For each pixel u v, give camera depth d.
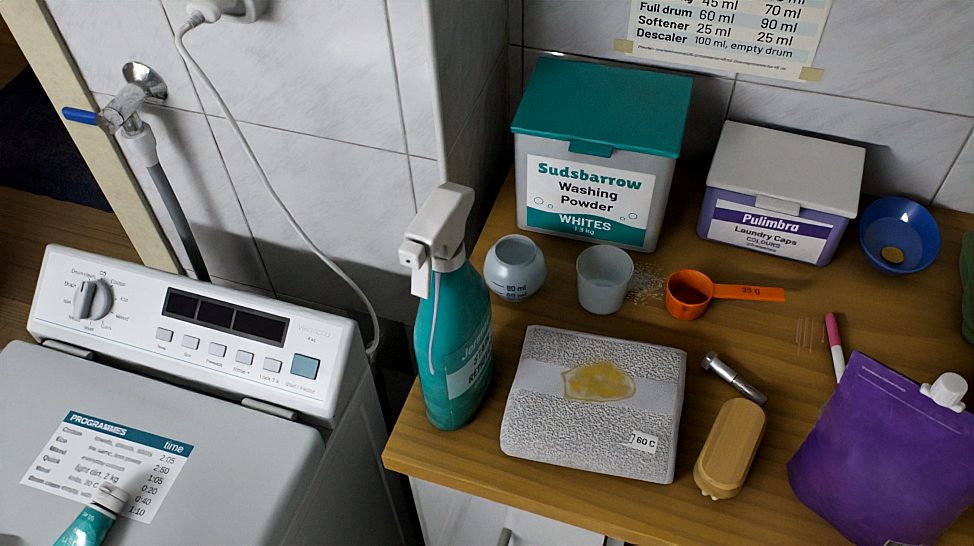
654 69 0.917
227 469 0.778
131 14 0.817
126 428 0.811
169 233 1.128
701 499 0.717
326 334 0.830
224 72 0.837
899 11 0.776
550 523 0.779
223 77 0.844
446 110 0.797
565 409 0.738
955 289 0.851
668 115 0.812
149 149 0.901
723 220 0.876
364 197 0.919
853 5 0.786
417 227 0.575
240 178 0.971
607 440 0.715
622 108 0.823
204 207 1.047
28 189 2.297
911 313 0.834
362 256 1.012
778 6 0.809
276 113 0.859
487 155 0.991
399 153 0.845
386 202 0.913
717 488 0.690
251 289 1.173
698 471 0.707
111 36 0.853
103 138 0.986
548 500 0.723
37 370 0.865
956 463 0.570
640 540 0.709
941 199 0.922
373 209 0.931
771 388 0.786
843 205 0.809
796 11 0.807
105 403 0.833
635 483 0.730
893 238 0.894
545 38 0.934
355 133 0.842
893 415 0.587
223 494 0.762
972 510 0.698
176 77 0.869
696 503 0.715
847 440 0.624
